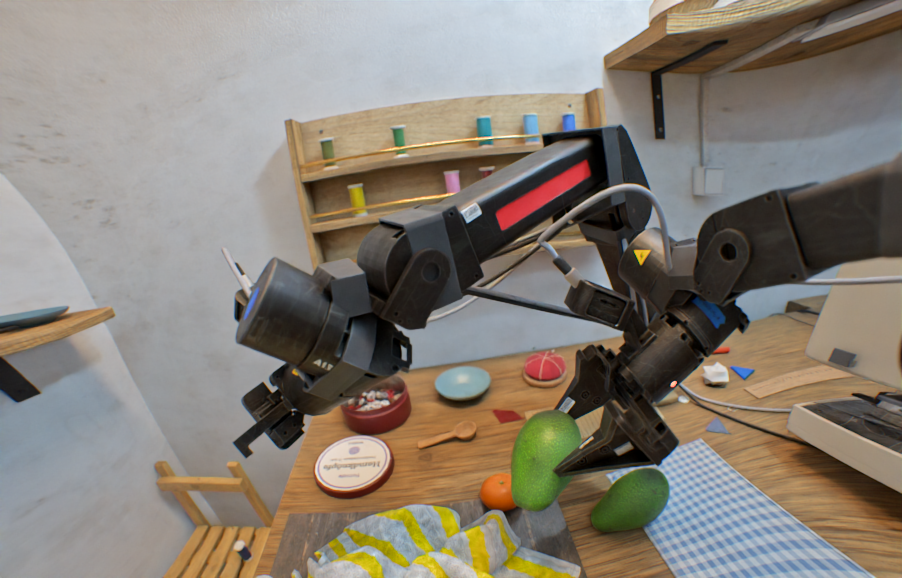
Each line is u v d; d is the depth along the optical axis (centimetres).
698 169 62.5
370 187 61.8
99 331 65.7
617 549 31.3
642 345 25.9
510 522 37.6
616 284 43.4
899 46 59.1
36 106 52.1
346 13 50.8
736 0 42.2
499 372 70.3
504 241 27.1
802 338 60.9
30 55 49.9
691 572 27.2
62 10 48.2
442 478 46.2
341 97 56.5
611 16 53.1
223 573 67.2
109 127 53.5
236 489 72.3
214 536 76.8
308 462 51.1
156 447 76.3
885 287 27.1
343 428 58.8
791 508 31.4
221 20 49.2
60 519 55.9
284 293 19.7
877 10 43.1
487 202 25.4
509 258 69.3
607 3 52.3
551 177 28.1
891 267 26.7
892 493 33.0
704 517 31.9
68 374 58.6
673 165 64.3
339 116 56.9
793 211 16.0
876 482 33.8
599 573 29.2
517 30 53.8
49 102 51.9
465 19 52.7
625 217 33.0
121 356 70.7
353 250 65.6
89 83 51.1
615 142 29.2
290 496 44.3
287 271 20.6
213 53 50.9
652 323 27.2
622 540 32.2
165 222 61.0
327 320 21.1
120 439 66.5
